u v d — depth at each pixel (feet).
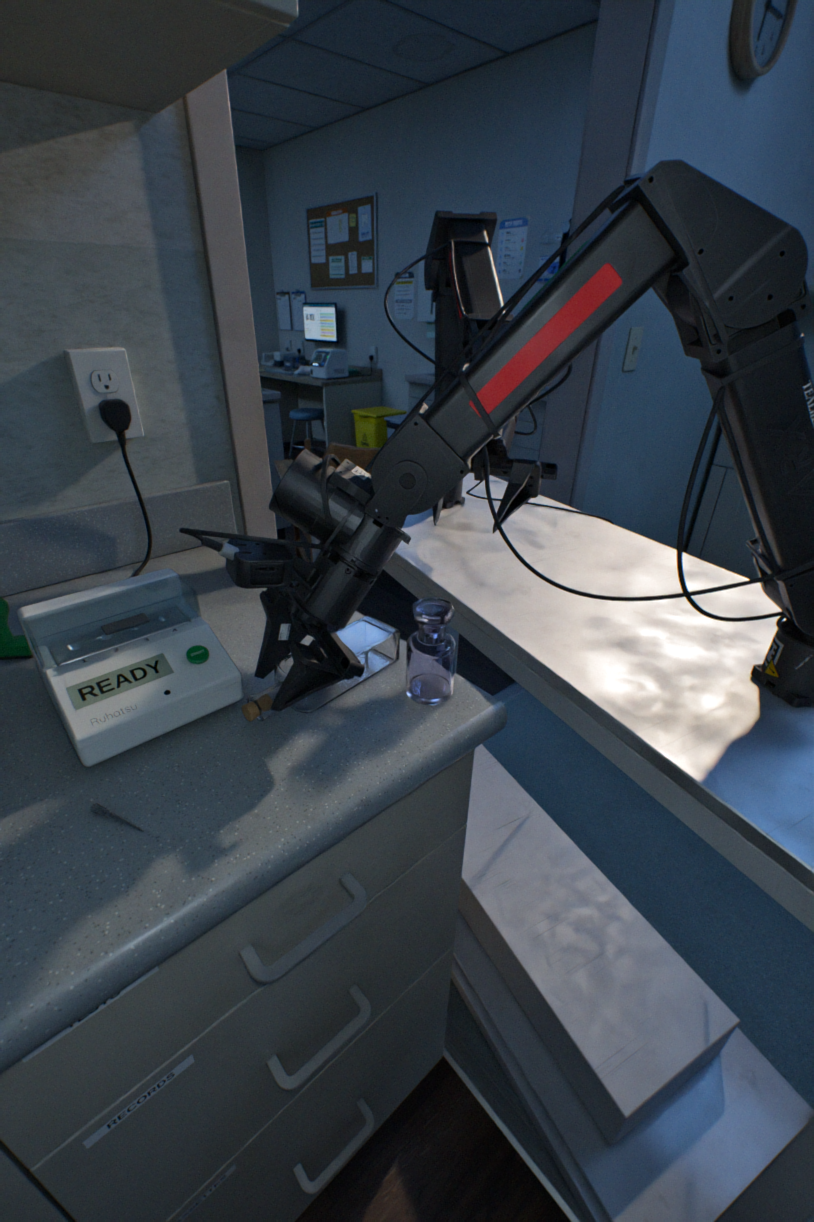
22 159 1.993
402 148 11.670
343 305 14.706
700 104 4.418
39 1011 1.019
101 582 2.570
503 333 1.243
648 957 2.894
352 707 1.776
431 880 2.085
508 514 1.979
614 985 2.773
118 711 1.532
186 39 1.579
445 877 2.161
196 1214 1.863
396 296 13.140
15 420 2.270
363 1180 2.899
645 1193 2.352
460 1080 3.276
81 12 1.437
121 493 2.650
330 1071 2.142
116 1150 1.436
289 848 1.329
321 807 1.420
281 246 15.949
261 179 15.498
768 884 1.229
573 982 2.784
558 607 2.109
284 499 1.477
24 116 1.955
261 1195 2.159
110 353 2.327
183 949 1.310
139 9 1.421
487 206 10.603
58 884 1.227
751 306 1.100
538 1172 2.924
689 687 1.667
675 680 1.698
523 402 1.295
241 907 1.283
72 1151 1.324
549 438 5.359
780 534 1.370
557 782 5.337
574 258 1.162
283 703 1.649
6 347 2.163
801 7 4.827
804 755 1.415
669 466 6.649
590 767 5.514
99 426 2.404
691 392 6.280
